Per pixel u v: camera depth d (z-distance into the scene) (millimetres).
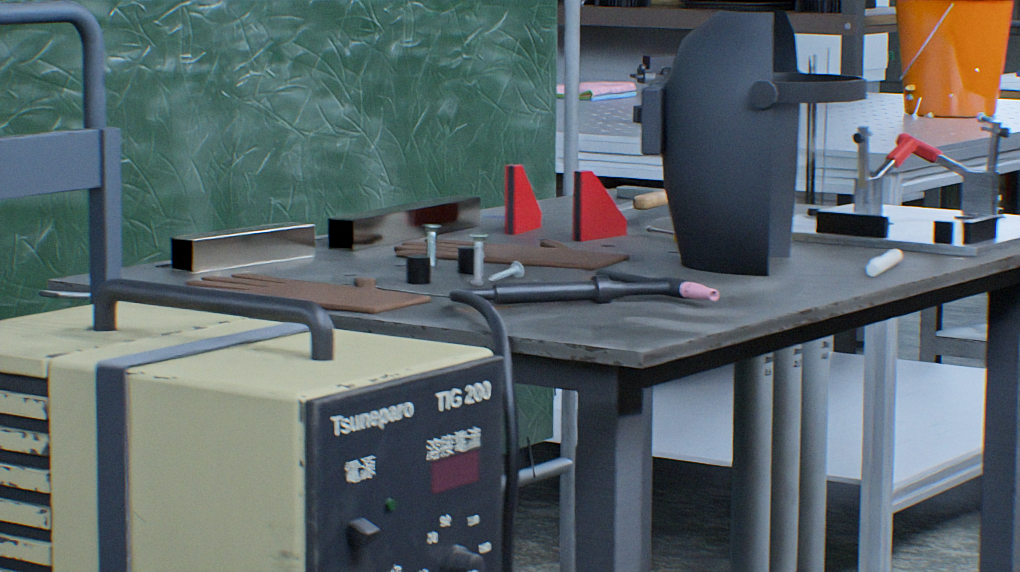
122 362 2348
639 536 2834
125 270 3204
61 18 2741
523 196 3578
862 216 3466
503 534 2717
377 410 2298
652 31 7200
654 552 5203
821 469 4287
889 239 3441
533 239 3515
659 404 5490
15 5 2687
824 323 3153
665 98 3228
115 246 2814
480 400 2426
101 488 2367
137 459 2344
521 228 3578
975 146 4917
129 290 2509
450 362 2406
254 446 2263
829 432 5215
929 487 4913
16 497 2467
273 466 2253
